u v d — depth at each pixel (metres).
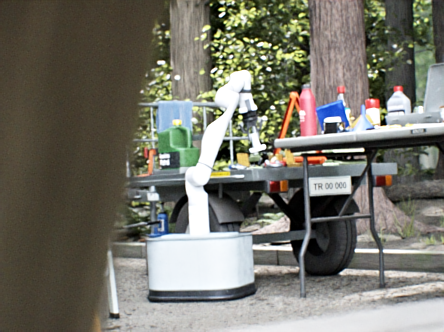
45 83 0.265
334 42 9.649
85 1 0.262
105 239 0.294
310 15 9.821
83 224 0.288
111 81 0.275
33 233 0.281
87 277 0.296
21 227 0.279
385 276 6.319
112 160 0.285
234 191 6.202
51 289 0.292
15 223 0.277
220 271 5.473
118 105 0.279
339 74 9.638
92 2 0.263
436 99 5.270
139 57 0.276
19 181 0.273
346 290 5.703
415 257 6.517
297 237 6.535
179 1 12.662
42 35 0.259
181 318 4.854
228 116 5.776
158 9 0.273
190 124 7.016
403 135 4.782
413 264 6.532
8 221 0.276
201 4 12.670
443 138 4.667
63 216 0.284
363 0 10.555
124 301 5.695
